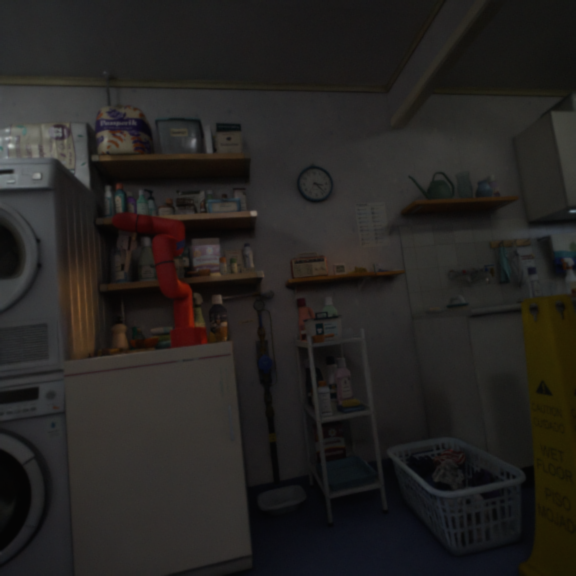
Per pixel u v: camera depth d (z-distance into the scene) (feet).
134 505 4.234
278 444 6.788
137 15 5.648
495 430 5.622
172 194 6.929
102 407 4.284
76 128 5.894
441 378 6.705
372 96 8.036
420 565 4.304
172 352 4.507
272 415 6.570
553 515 3.646
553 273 8.416
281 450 6.787
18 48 5.991
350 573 4.306
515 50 7.437
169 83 7.121
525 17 6.599
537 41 7.251
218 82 7.305
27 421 4.202
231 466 4.491
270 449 6.750
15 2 5.212
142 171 6.510
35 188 4.480
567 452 3.488
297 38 6.470
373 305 7.477
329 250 7.425
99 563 4.099
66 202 4.884
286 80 7.536
